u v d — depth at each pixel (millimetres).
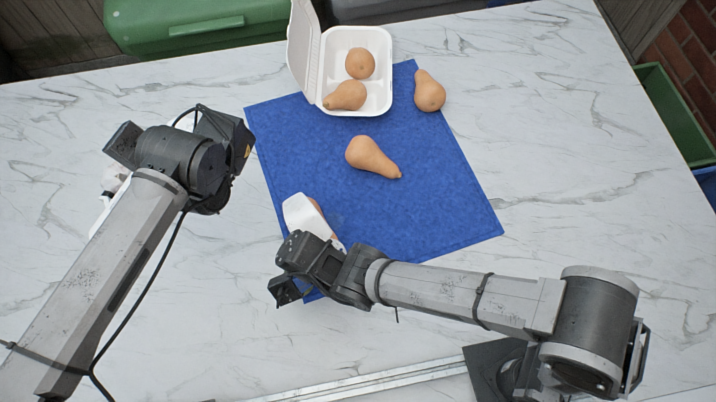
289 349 790
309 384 766
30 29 1726
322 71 976
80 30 1776
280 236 877
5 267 857
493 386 723
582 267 377
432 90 932
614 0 1925
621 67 1037
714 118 1569
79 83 1037
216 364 781
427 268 488
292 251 585
